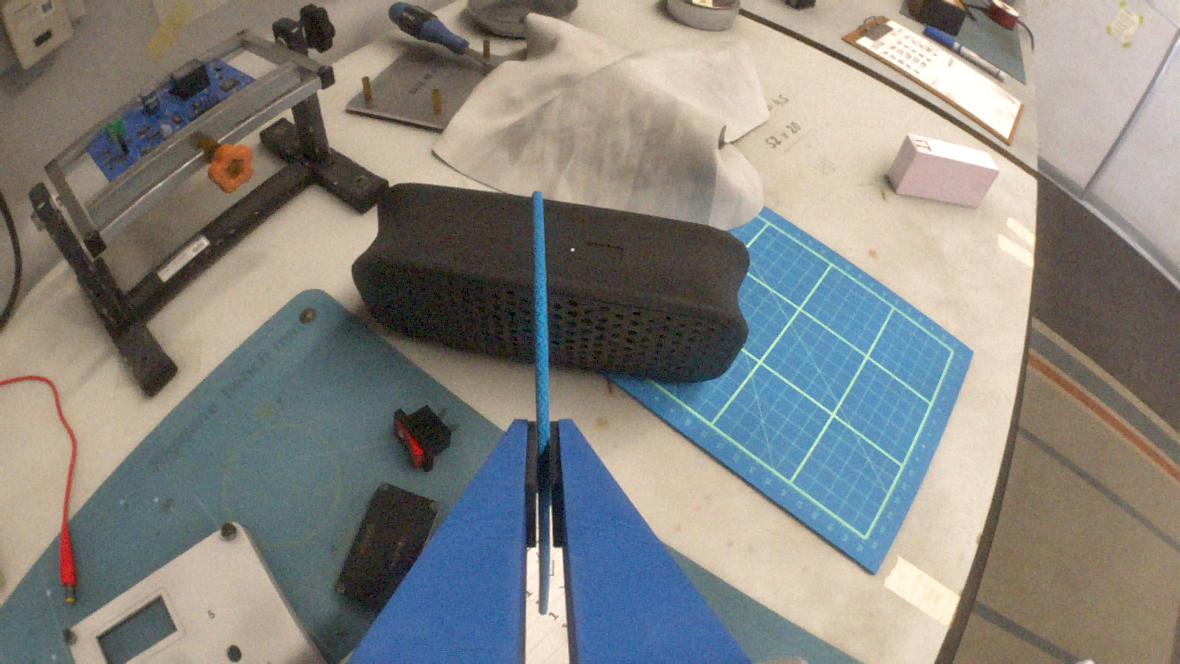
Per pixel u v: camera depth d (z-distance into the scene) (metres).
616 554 0.090
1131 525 1.151
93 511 0.231
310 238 0.353
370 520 0.247
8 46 0.210
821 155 0.447
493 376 0.309
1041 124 1.986
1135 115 1.610
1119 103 1.646
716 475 0.287
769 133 0.456
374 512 0.249
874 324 0.347
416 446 0.263
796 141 0.454
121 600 0.200
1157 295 1.766
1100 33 1.533
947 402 0.318
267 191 0.358
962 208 0.434
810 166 0.436
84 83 0.291
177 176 0.232
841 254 0.383
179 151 0.244
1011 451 1.291
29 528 0.216
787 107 0.483
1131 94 1.578
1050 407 1.376
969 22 0.735
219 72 0.286
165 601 0.206
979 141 0.507
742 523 0.273
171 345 0.298
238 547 0.228
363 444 0.278
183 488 0.250
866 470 0.289
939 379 0.327
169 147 0.238
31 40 0.210
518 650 0.071
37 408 0.259
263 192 0.357
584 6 0.563
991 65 0.615
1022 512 1.185
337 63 0.475
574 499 0.108
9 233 0.265
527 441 0.138
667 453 0.292
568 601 0.093
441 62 0.466
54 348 0.285
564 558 0.110
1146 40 1.386
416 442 0.264
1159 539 1.117
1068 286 1.695
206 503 0.248
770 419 0.304
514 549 0.091
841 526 0.271
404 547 0.242
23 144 0.267
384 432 0.283
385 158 0.401
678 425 0.298
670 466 0.288
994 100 0.566
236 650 0.209
